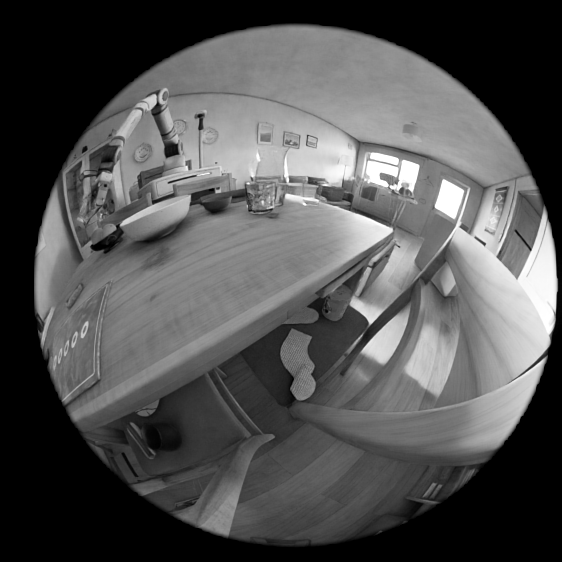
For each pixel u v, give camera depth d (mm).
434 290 1420
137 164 666
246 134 1400
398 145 2031
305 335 436
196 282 162
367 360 812
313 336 440
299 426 525
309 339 427
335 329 463
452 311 1152
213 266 188
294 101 1157
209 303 141
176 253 211
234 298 150
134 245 244
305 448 431
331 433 95
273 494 198
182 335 109
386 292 1311
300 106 1332
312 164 2538
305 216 380
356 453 386
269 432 488
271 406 597
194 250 219
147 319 111
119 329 89
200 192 1036
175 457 106
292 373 348
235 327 125
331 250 243
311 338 434
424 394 575
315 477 294
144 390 65
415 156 2022
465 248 131
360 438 53
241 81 495
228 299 148
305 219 359
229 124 1133
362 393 137
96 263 178
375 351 859
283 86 721
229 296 151
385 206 3426
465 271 118
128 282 146
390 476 207
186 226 312
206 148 1209
